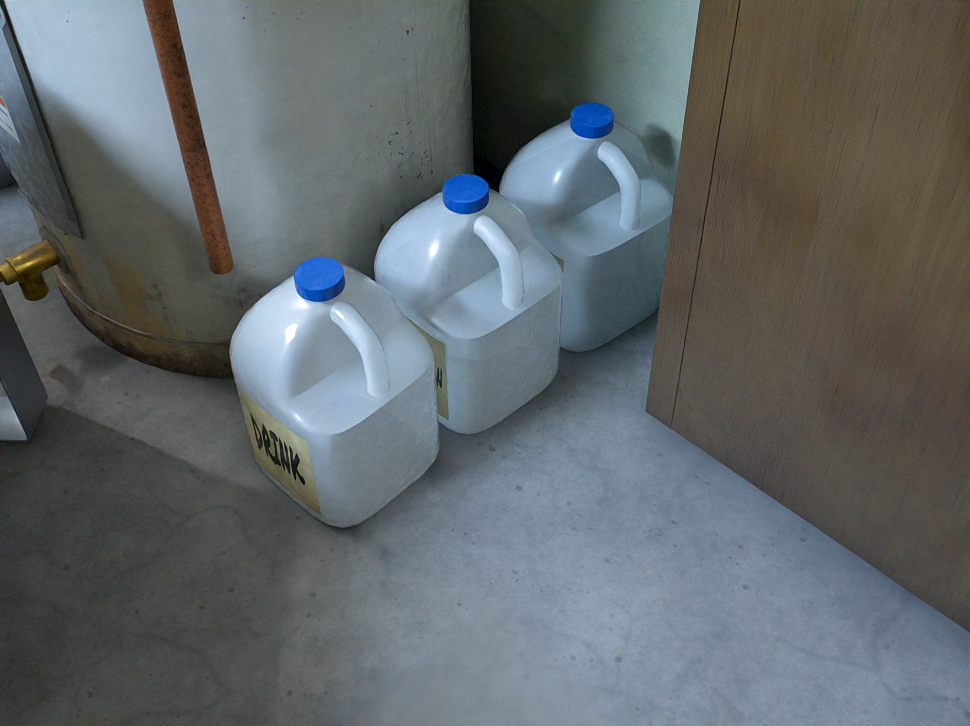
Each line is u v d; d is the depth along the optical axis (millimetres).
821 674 986
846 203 840
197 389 1225
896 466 948
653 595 1042
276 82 987
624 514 1104
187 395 1219
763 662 994
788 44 802
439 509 1112
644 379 1226
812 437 1005
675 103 1181
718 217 944
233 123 1003
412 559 1072
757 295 960
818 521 1062
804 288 916
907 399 899
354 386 1016
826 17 768
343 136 1058
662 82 1180
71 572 1068
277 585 1055
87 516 1112
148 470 1150
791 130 840
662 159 1240
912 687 976
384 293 1033
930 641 1006
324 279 971
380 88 1052
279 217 1088
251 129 1012
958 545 945
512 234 1103
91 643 1016
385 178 1123
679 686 980
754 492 1120
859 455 974
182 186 1048
